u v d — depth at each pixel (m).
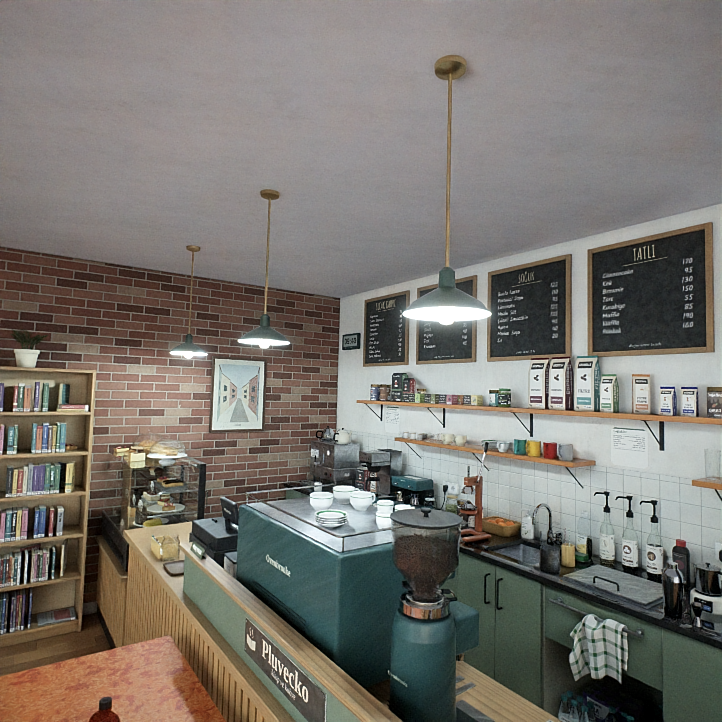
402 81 1.657
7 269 3.830
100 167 2.376
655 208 2.701
